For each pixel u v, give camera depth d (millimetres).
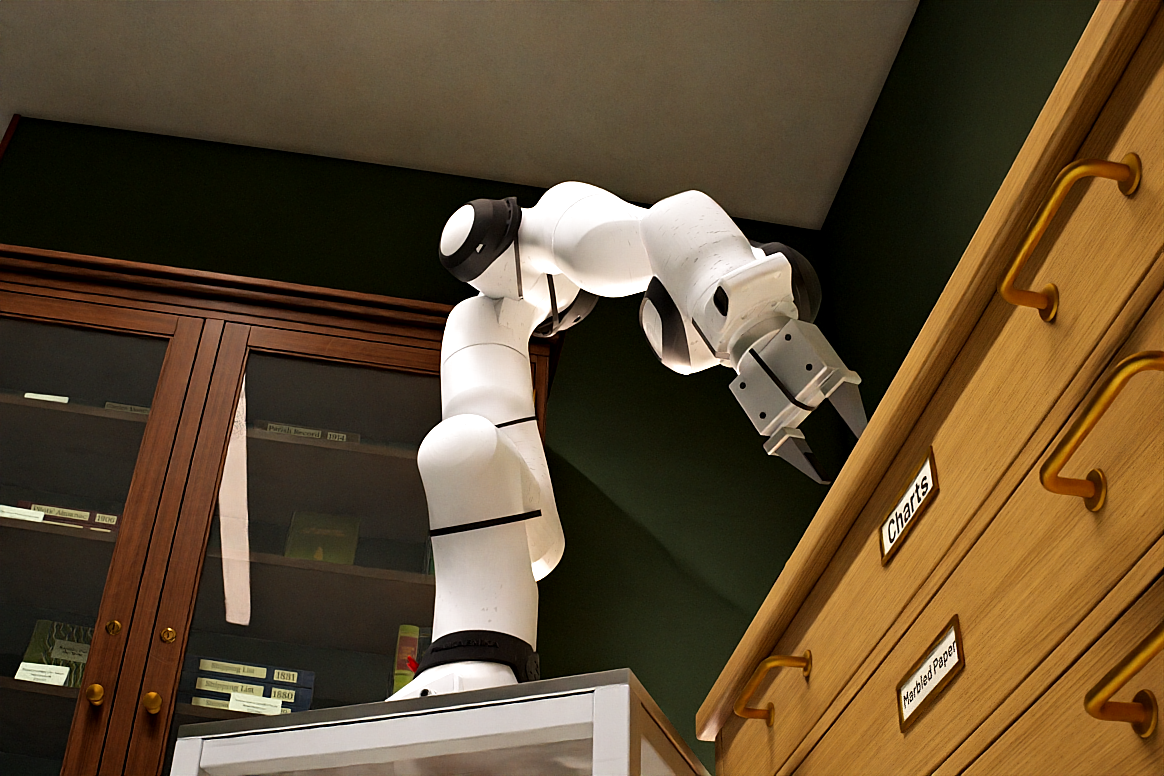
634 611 2782
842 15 3069
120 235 3166
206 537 2315
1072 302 715
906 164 2997
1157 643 526
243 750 1226
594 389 3130
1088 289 699
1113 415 655
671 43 3150
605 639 2730
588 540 2871
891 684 895
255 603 2452
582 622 2745
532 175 3485
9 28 3139
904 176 3001
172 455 2402
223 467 2412
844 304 3317
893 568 924
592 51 3175
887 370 2953
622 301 3317
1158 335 622
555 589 2782
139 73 3247
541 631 2716
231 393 2510
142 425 2482
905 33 3099
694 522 2948
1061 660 670
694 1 3056
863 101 3262
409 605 2434
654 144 3392
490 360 1623
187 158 3363
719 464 3058
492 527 1446
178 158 3357
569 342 3205
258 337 2604
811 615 1086
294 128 3379
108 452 2553
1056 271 739
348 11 3100
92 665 2123
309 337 2626
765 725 1164
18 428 2504
